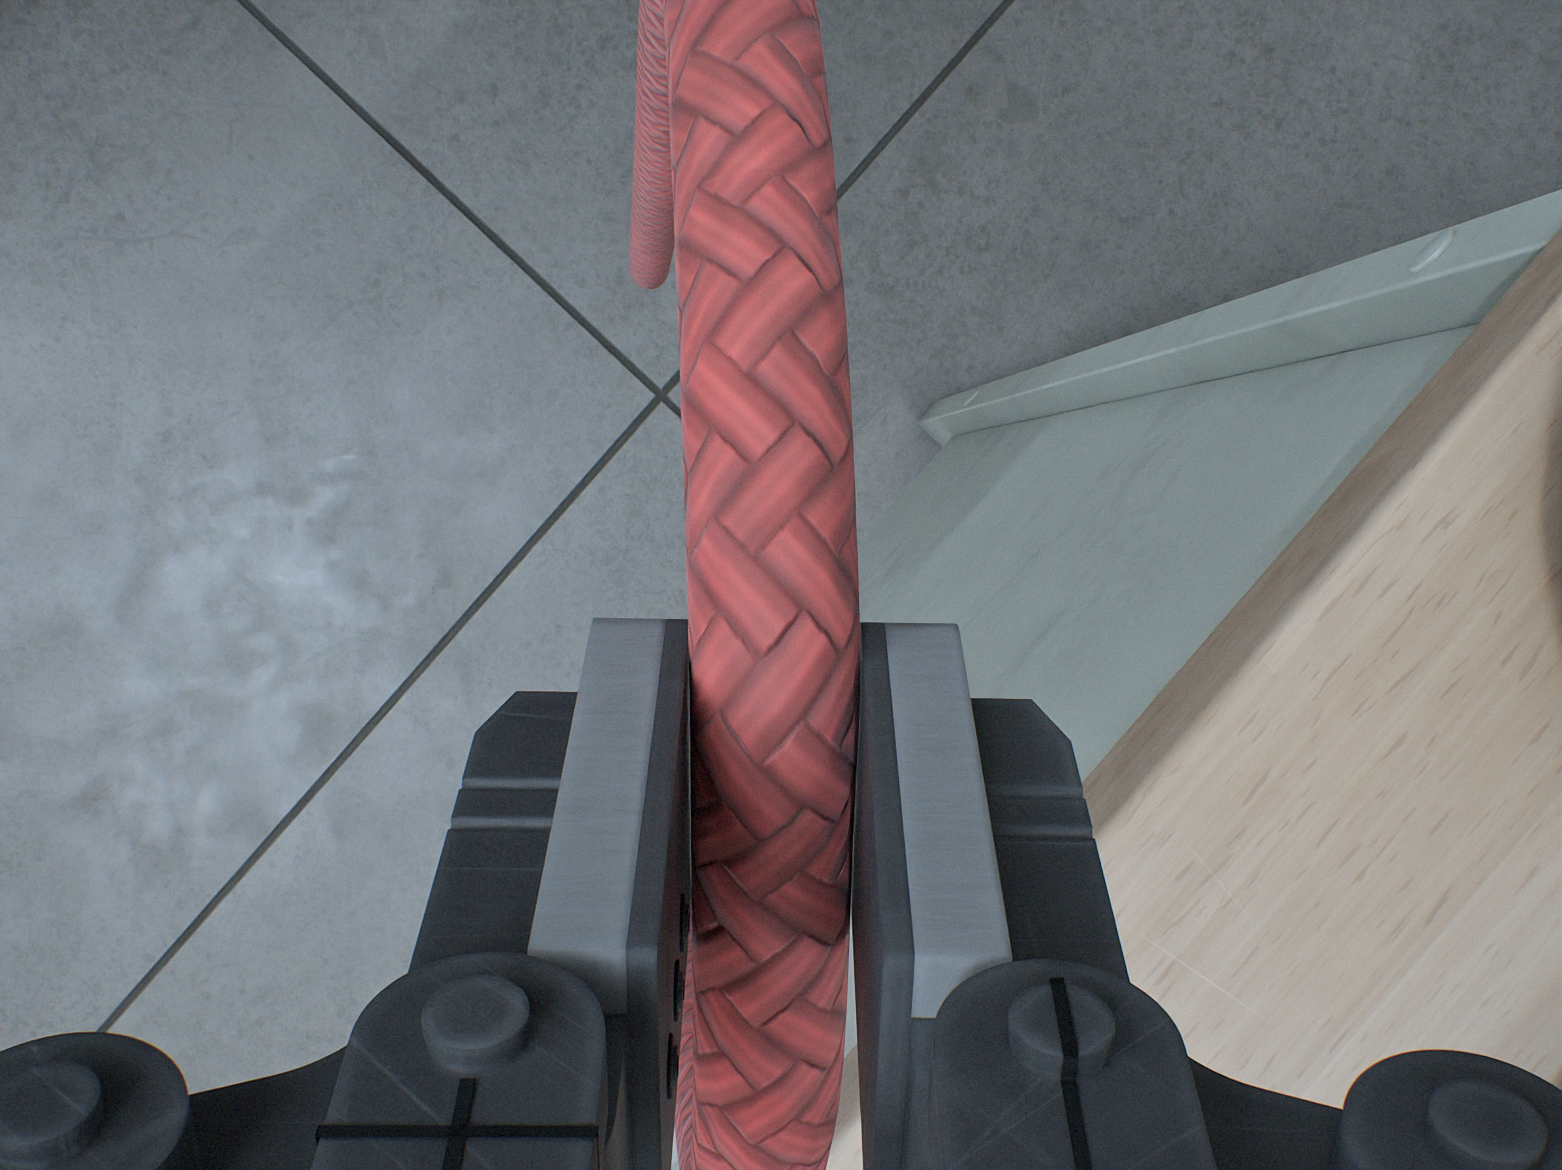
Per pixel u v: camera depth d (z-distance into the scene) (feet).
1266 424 1.525
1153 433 1.868
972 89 3.427
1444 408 0.991
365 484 3.348
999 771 0.371
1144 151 3.467
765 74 0.395
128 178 3.278
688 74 0.402
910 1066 0.306
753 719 0.371
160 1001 3.357
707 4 0.407
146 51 3.271
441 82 3.327
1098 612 1.532
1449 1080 0.272
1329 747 0.965
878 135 3.414
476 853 0.343
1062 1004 0.277
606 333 3.380
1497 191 3.542
